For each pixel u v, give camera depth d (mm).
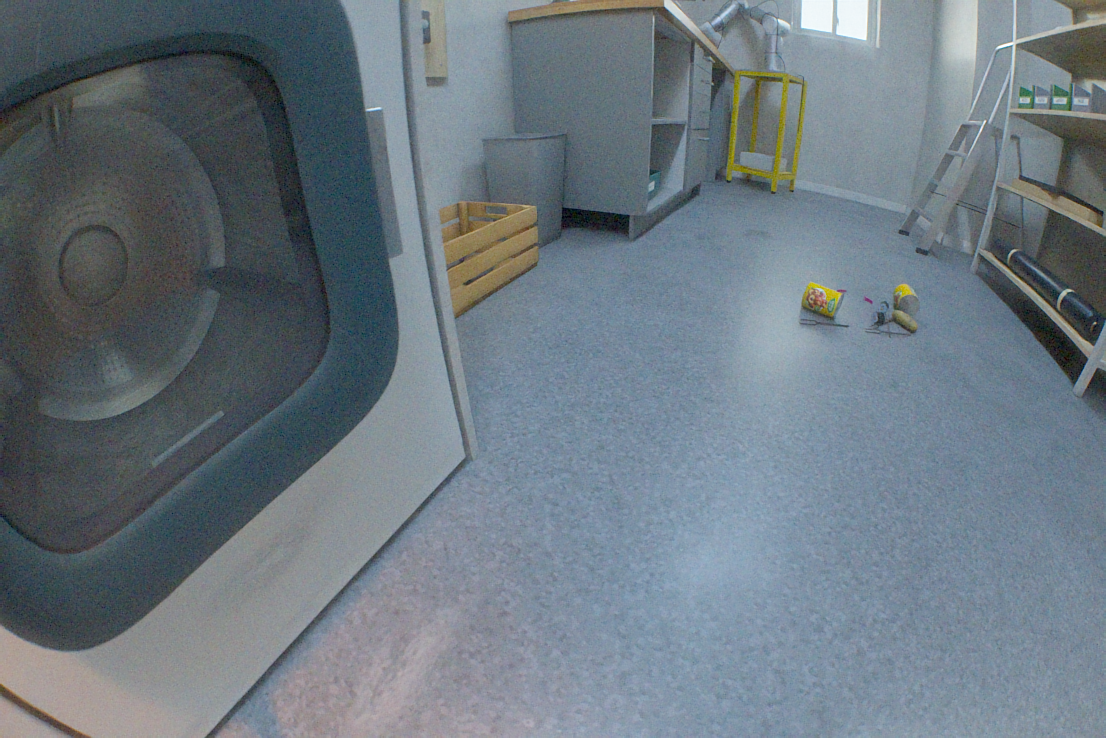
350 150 275
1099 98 447
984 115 1396
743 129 2960
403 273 415
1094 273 820
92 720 112
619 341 928
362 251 318
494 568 479
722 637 392
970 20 1186
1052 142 1019
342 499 402
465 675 363
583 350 898
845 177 2751
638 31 1123
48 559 107
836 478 573
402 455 480
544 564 485
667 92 1695
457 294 999
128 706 153
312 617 378
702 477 597
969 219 1747
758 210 2118
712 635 396
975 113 1425
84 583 128
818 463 603
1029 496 461
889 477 561
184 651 223
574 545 508
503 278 1162
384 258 342
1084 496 413
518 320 1016
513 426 700
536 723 322
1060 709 160
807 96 2571
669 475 603
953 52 1508
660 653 384
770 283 1222
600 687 355
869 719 275
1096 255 799
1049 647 240
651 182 1601
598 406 741
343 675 344
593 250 1453
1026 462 527
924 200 1806
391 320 369
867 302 1129
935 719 245
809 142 2757
